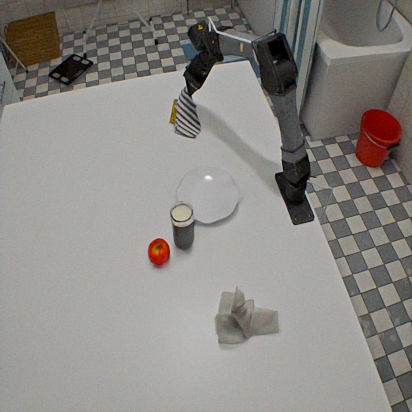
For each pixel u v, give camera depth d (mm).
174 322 974
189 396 871
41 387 874
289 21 1852
